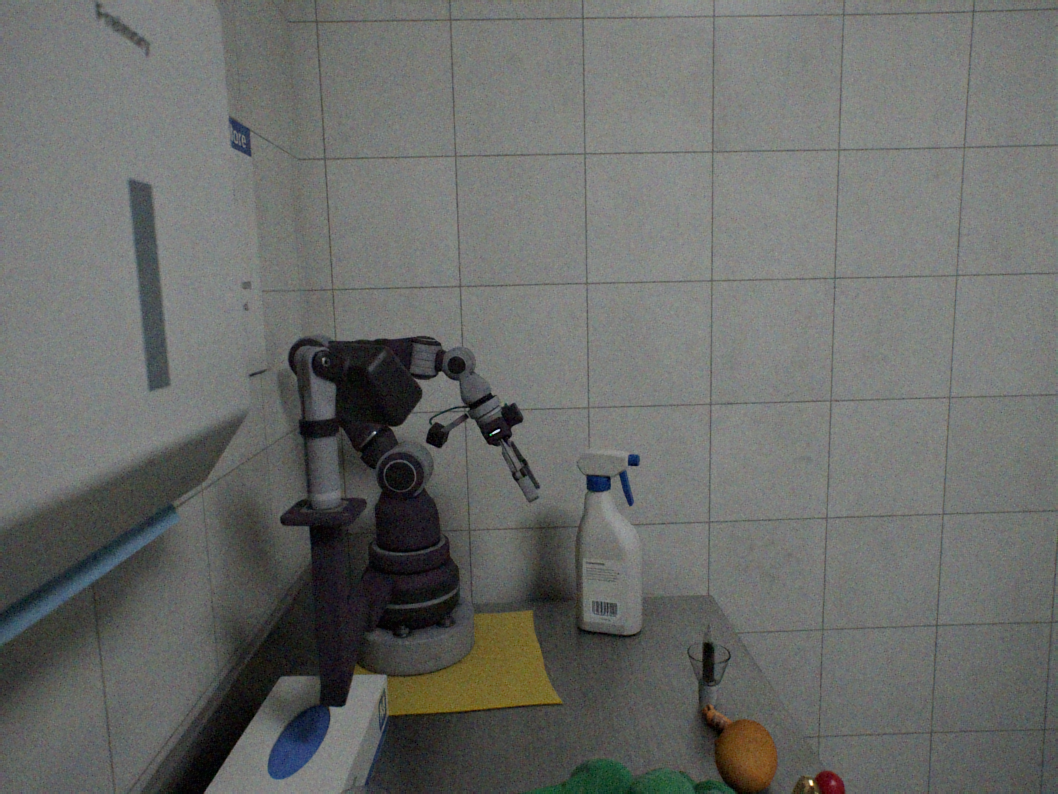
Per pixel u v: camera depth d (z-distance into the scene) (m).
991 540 1.245
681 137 1.136
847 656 1.267
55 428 0.301
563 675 0.943
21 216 0.284
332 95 1.112
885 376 1.199
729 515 1.225
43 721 0.491
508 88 1.118
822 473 1.219
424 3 1.097
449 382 1.179
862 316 1.184
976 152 1.153
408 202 1.138
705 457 1.209
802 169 1.148
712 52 1.120
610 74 1.120
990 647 1.273
